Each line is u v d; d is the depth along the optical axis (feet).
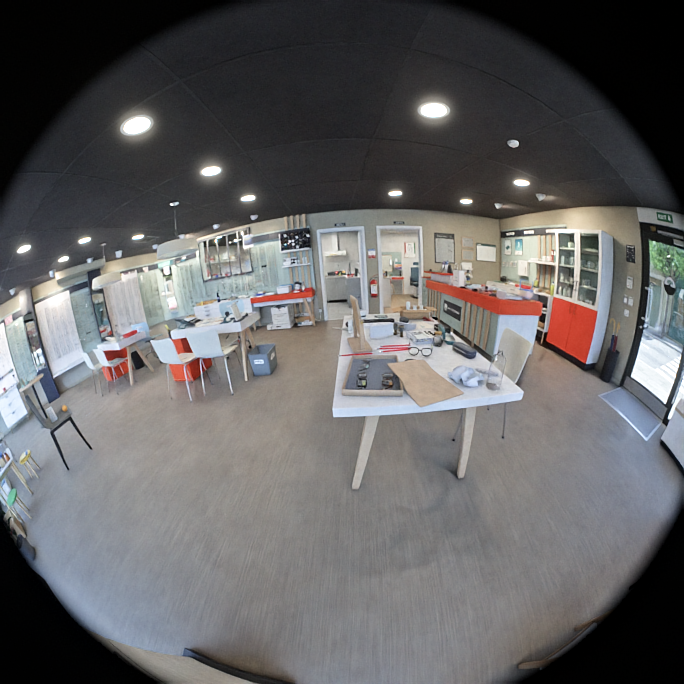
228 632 1.186
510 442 4.367
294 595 2.020
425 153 5.301
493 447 4.375
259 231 14.532
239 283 15.863
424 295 14.989
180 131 2.537
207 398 7.504
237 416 6.463
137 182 3.756
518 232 11.002
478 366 3.219
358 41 0.951
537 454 3.755
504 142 3.332
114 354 9.373
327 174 7.424
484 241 13.794
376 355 3.727
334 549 2.814
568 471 2.946
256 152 4.788
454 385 2.797
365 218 13.955
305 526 3.248
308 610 1.787
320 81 2.092
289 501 3.763
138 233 8.275
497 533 2.469
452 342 4.101
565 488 2.622
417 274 25.213
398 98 2.616
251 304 15.274
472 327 8.543
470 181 7.089
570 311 7.100
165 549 2.303
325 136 4.452
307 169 6.737
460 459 3.623
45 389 5.976
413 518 3.212
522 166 4.304
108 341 8.649
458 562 2.226
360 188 9.403
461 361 3.443
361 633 1.399
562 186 4.288
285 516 3.439
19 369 3.839
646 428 2.208
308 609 1.803
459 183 7.597
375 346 4.364
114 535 2.052
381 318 6.361
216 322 8.203
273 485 4.129
